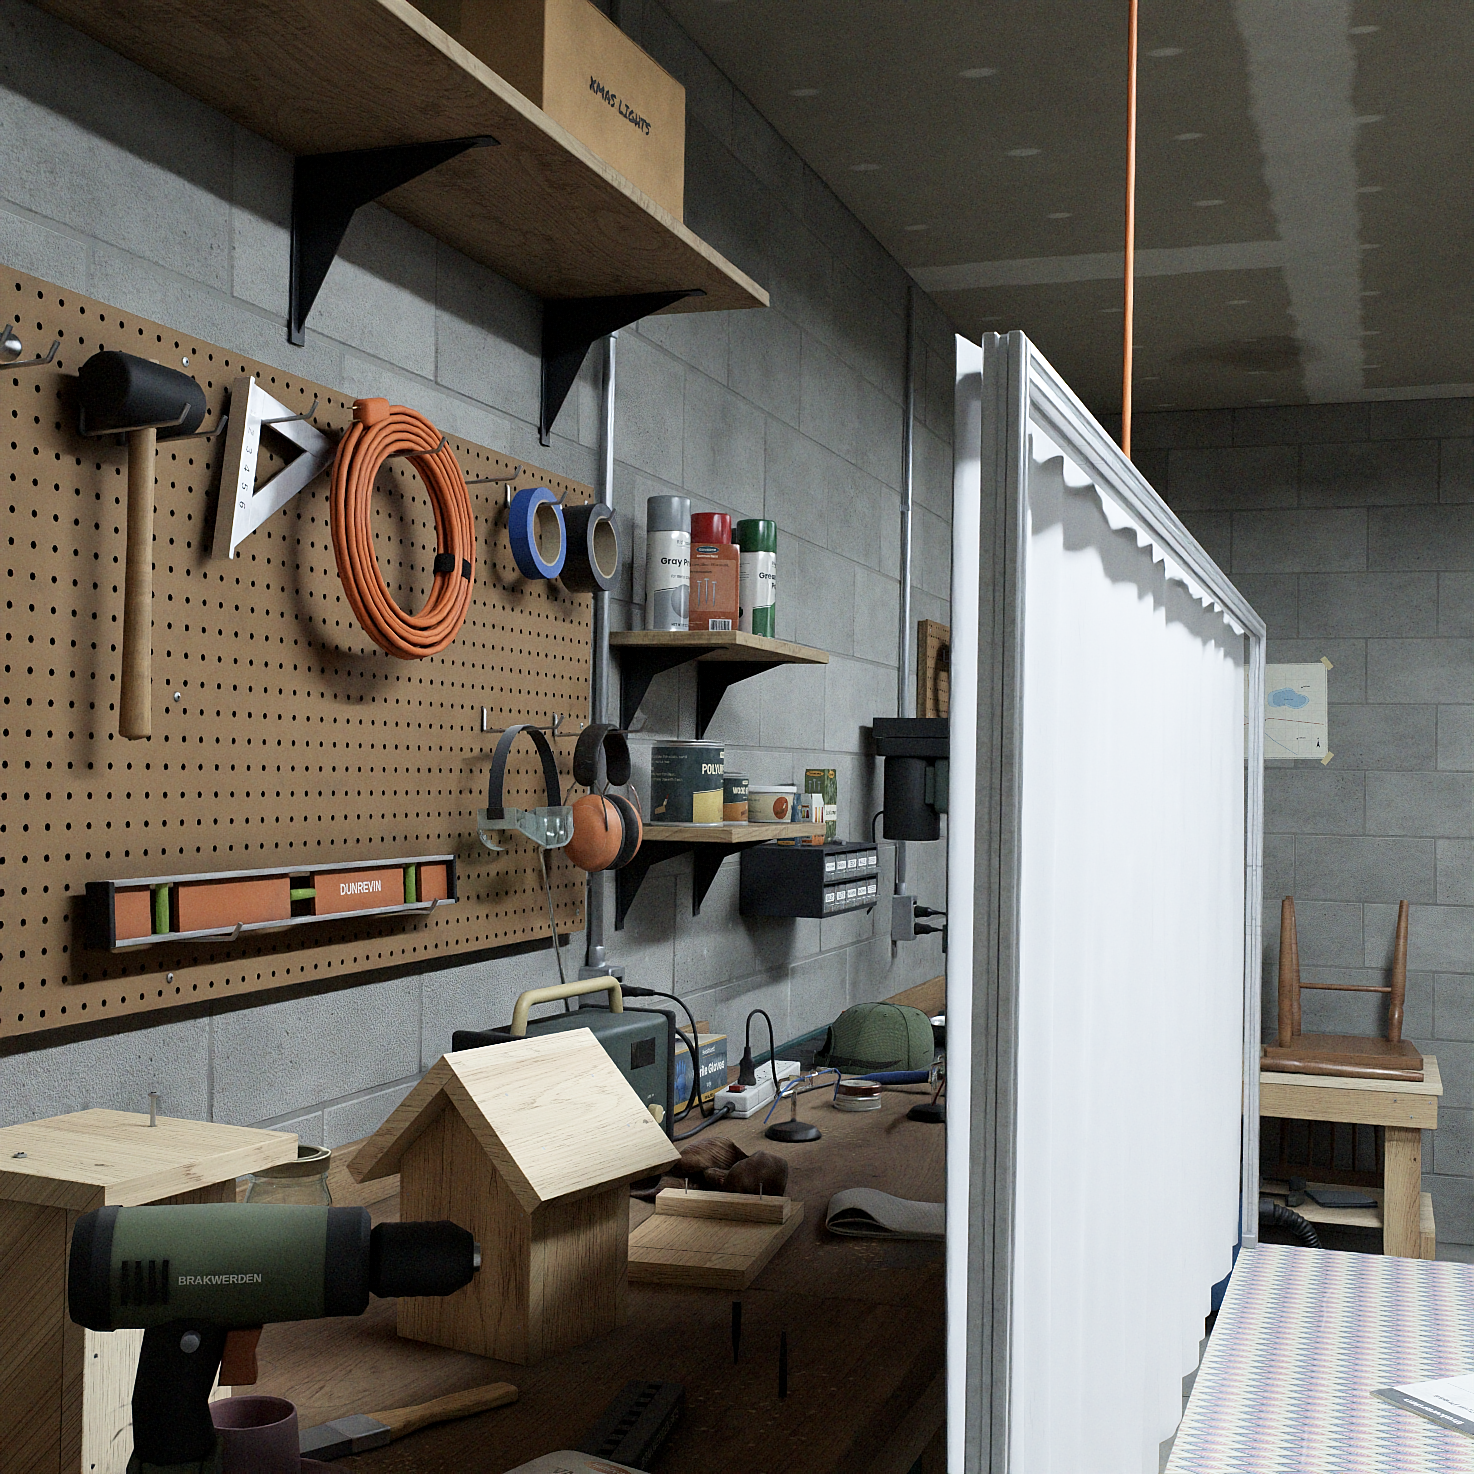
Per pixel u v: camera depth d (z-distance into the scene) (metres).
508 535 2.271
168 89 1.669
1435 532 5.537
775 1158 2.025
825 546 3.662
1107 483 1.225
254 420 1.715
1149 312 4.592
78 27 1.540
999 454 0.889
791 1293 1.685
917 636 4.404
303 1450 1.241
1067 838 1.227
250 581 1.753
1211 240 3.969
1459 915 5.487
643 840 2.669
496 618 2.243
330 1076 1.947
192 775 1.670
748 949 3.241
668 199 2.111
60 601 1.501
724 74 3.083
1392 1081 4.774
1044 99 3.162
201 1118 1.733
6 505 1.440
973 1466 0.876
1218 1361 1.981
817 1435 1.322
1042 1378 1.128
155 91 1.652
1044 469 1.126
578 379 2.533
